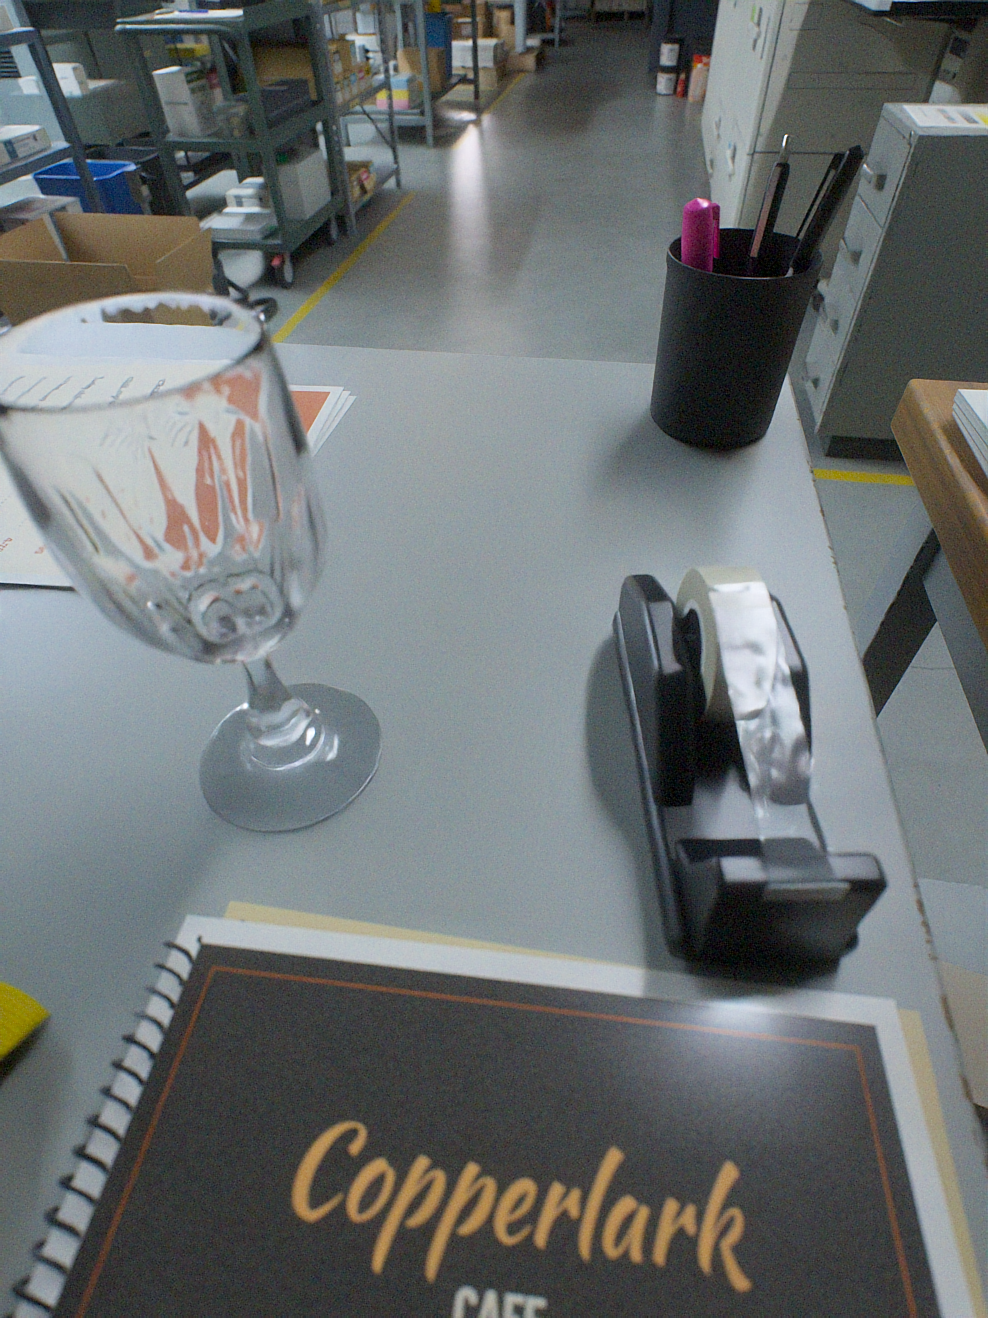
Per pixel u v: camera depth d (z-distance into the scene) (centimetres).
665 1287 16.0
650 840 23.2
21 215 258.3
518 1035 19.5
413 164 444.3
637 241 333.4
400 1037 19.4
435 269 311.0
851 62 235.0
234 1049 19.1
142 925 22.6
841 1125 18.1
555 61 747.7
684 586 25.7
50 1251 16.2
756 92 250.2
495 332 263.0
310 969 20.6
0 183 236.2
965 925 85.5
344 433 44.0
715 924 19.1
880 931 22.1
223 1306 15.6
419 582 34.0
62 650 31.2
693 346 38.2
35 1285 15.8
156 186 312.3
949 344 172.5
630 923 22.4
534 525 37.1
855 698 28.6
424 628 31.8
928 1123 18.4
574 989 20.3
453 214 368.2
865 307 169.6
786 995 20.3
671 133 495.4
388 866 23.9
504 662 30.3
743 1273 16.1
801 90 242.2
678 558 35.0
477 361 50.9
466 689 29.3
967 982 77.8
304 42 320.5
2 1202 17.7
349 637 31.5
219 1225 16.6
